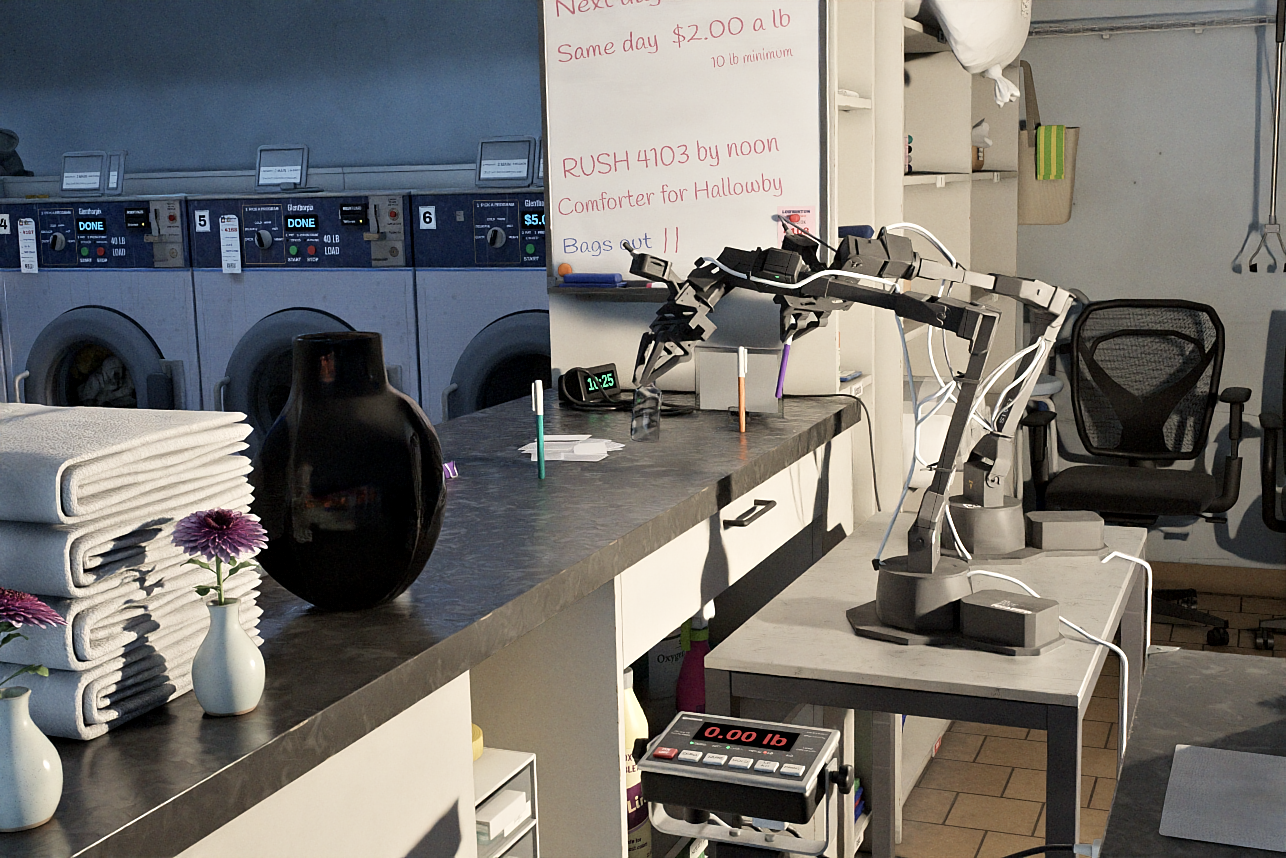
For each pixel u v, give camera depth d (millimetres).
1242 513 5401
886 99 3249
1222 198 5262
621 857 1979
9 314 5000
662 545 2023
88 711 1227
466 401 4361
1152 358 5430
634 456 2429
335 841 1352
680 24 3007
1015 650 2000
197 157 6785
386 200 4413
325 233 4509
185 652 1339
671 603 2110
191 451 1339
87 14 6882
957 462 3580
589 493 2155
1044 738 4129
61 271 4891
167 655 1316
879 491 3390
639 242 3111
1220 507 4907
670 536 2050
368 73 6404
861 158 3227
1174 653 1390
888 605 2120
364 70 6409
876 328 3335
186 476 1328
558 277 3190
